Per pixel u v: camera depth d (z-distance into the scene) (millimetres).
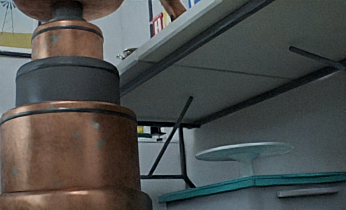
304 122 1976
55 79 1285
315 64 1711
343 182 1235
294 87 1897
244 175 1365
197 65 1647
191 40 1410
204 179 2589
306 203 1165
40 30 1388
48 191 1120
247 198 1121
